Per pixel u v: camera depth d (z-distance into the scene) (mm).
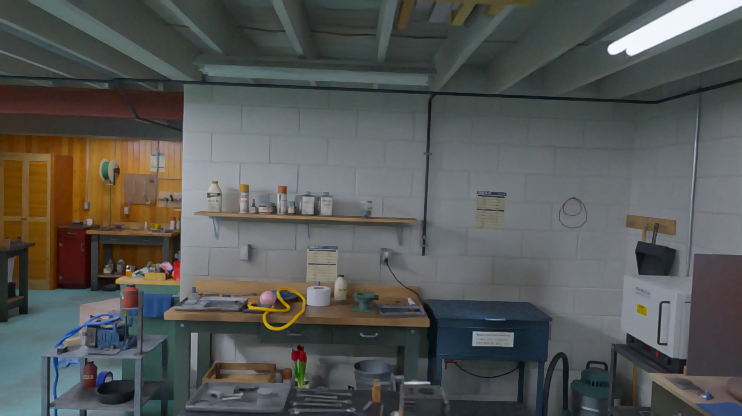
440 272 3891
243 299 3602
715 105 3004
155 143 8222
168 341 3791
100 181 8223
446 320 3417
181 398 3322
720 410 2064
